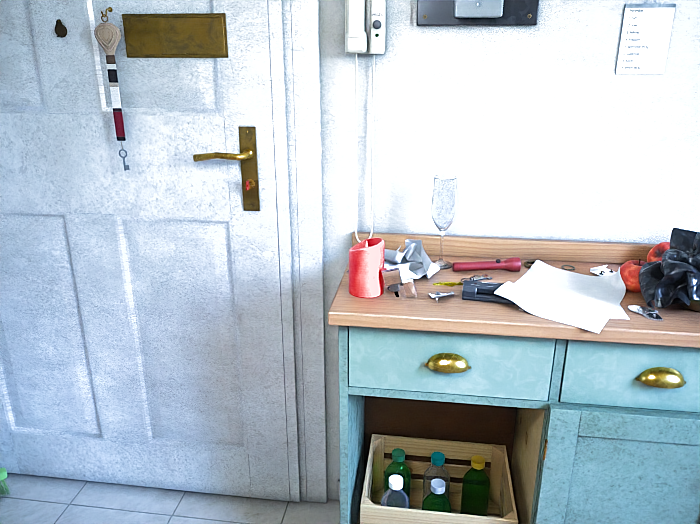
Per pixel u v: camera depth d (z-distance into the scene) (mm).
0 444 1899
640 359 1171
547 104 1356
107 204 1557
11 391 1829
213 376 1700
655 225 1415
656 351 1161
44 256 1642
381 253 1234
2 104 1512
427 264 1328
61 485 1893
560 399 1226
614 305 1214
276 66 1376
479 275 1371
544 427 1261
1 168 1564
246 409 1719
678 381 1155
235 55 1380
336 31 1366
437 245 1486
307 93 1403
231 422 1749
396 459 1582
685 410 1195
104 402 1783
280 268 1550
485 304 1222
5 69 1474
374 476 1698
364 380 1276
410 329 1178
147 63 1419
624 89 1323
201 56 1390
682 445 1211
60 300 1684
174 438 1804
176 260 1589
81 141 1507
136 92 1448
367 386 1280
